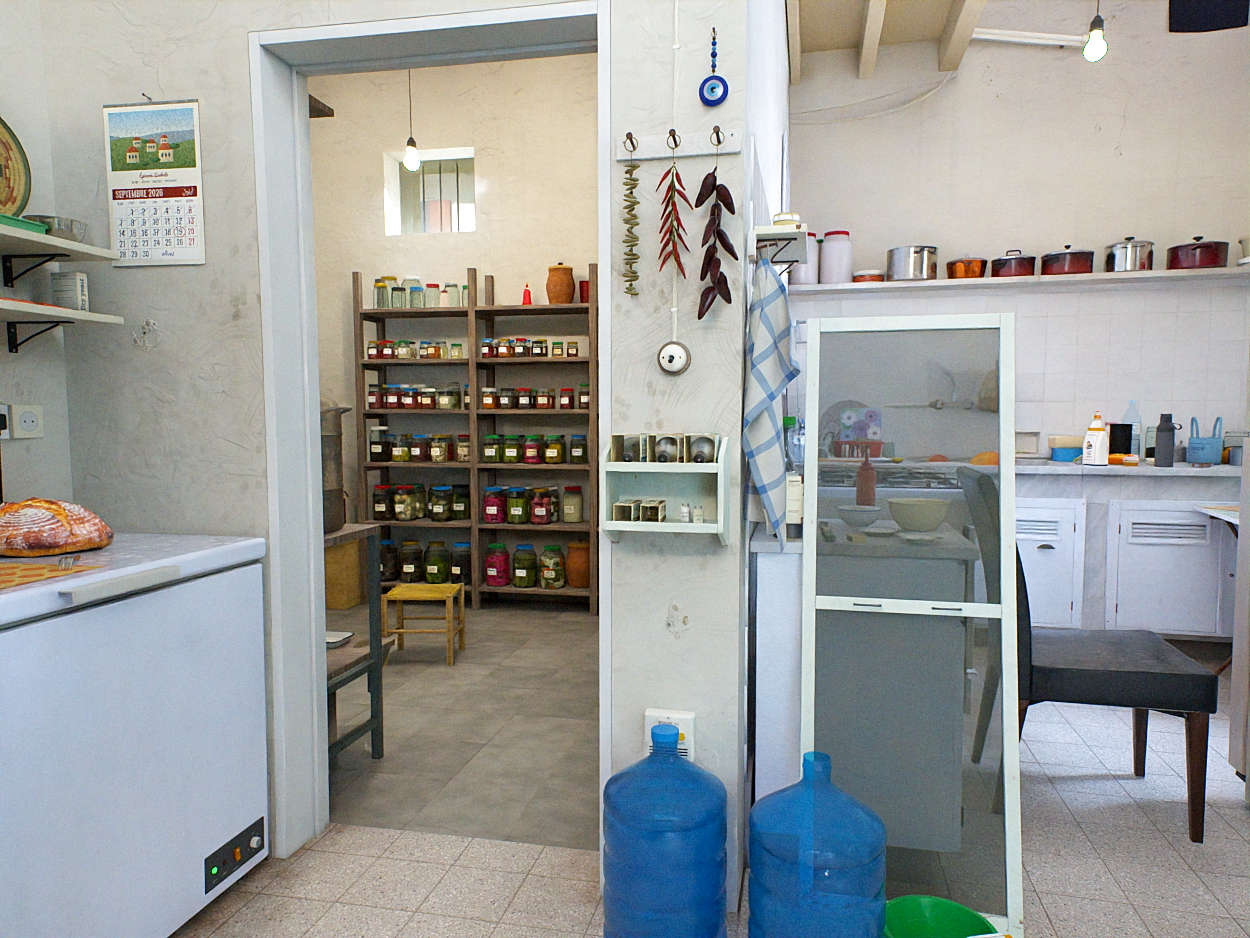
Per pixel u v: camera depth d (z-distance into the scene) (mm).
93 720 1666
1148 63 4414
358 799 2596
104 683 1689
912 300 4728
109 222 2226
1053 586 4117
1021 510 4121
